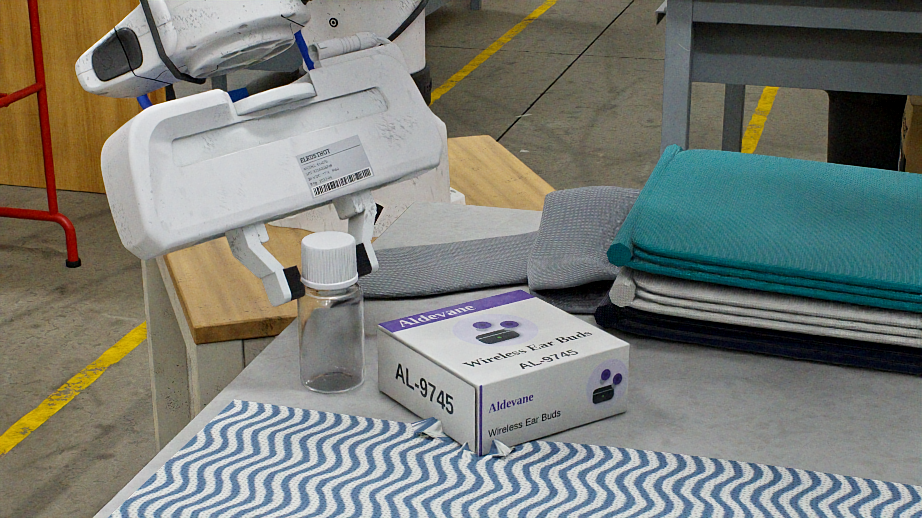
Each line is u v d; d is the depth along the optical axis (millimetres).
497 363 804
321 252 840
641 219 963
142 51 840
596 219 1053
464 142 1654
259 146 840
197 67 847
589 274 974
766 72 2425
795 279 894
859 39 2368
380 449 802
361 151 874
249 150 836
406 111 898
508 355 814
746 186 1035
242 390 873
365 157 875
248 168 833
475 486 764
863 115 3399
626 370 834
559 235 1053
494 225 1144
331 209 1364
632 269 941
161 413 1638
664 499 751
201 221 811
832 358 897
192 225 807
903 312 886
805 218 978
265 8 829
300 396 865
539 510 741
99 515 740
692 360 910
